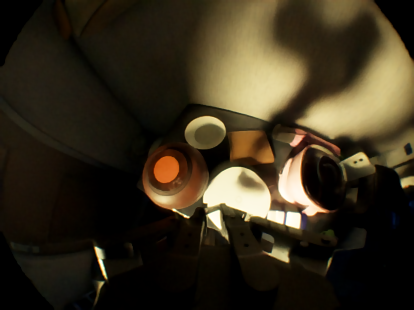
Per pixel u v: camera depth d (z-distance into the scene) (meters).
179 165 0.152
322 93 0.148
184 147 0.175
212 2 0.089
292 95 0.195
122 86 0.396
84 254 0.320
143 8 0.100
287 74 0.162
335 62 0.084
